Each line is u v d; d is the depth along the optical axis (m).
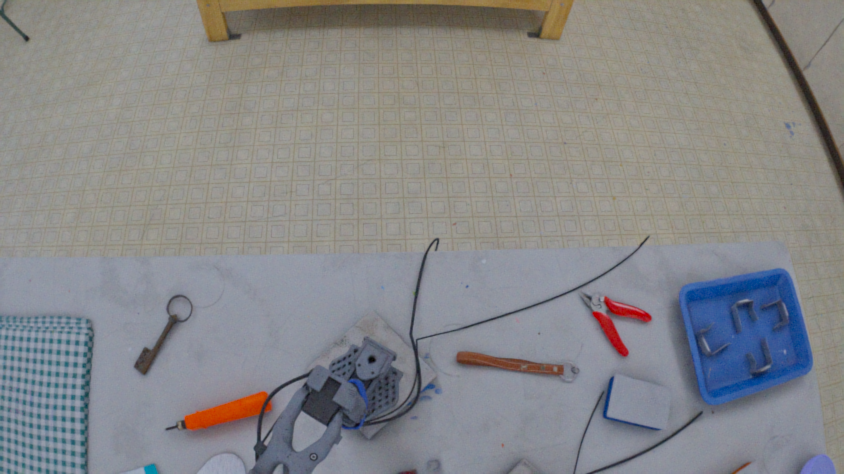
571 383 0.811
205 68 1.943
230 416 0.724
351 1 1.898
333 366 0.763
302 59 1.984
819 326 1.675
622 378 0.789
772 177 1.949
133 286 0.819
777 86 2.203
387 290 0.854
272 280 0.846
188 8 2.089
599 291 0.879
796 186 1.946
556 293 0.873
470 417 0.780
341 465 0.735
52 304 0.788
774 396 0.814
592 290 0.879
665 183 1.874
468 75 2.004
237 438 0.737
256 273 0.848
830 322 1.685
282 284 0.844
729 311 0.876
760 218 1.853
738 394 0.784
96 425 0.715
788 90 2.205
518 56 2.071
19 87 1.871
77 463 0.673
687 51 2.209
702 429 0.786
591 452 0.765
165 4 2.099
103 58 1.950
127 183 1.710
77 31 2.020
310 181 1.762
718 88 2.129
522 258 0.894
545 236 1.742
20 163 1.712
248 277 0.844
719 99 2.100
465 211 1.758
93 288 0.810
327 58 1.993
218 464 0.711
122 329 0.787
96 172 1.719
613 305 0.856
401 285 0.859
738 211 1.856
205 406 0.752
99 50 1.970
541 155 1.875
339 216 1.717
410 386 0.776
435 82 1.977
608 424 0.785
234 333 0.804
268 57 1.981
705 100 2.085
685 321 0.835
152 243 1.626
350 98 1.917
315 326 0.821
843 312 1.708
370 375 0.708
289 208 1.716
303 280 0.850
